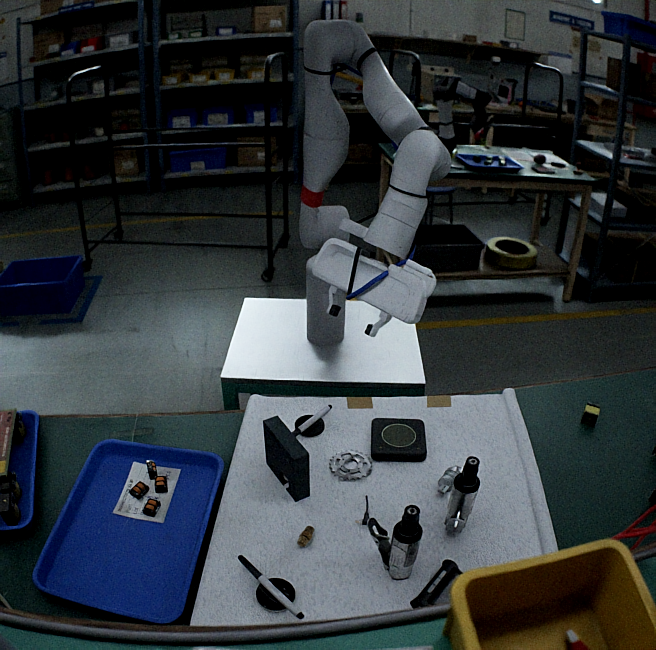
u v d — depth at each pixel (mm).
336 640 323
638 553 352
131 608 661
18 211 4397
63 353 2506
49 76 4303
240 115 4831
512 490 838
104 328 2714
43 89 4355
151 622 621
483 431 968
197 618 626
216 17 4315
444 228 3047
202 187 4727
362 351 1316
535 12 4553
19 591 649
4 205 4435
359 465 892
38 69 4221
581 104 2829
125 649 301
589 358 2526
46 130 4570
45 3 3597
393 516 802
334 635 327
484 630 322
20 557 707
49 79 4318
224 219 4031
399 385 1216
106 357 2492
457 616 279
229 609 649
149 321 2781
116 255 3494
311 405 1034
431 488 852
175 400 2243
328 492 847
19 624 295
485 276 2859
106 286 3114
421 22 4554
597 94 5059
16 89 4288
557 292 3124
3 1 3768
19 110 4200
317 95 996
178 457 924
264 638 318
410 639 322
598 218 2854
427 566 717
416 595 674
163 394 2274
